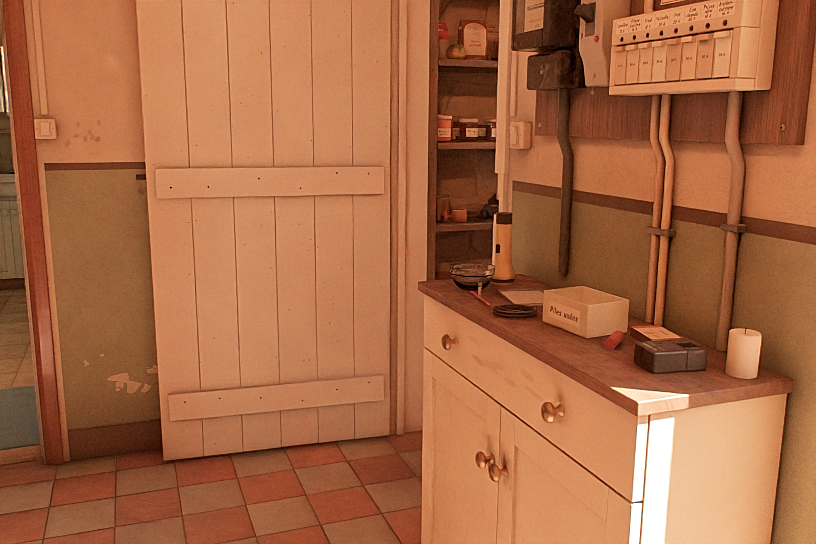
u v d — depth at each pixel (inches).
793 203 43.40
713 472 43.06
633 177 56.98
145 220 105.28
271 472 104.68
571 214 65.24
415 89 108.37
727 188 48.11
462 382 62.28
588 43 55.92
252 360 107.58
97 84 100.01
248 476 103.57
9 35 94.98
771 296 45.28
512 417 54.21
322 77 102.85
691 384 42.39
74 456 107.53
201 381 106.07
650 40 49.14
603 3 54.03
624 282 58.78
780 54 42.72
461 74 129.25
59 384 105.35
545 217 69.35
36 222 99.98
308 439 112.28
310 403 110.46
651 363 44.13
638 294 57.23
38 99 97.91
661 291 53.88
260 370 108.19
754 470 44.19
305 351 109.56
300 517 92.76
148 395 109.93
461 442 64.01
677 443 41.68
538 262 71.05
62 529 89.71
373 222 108.78
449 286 67.27
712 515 43.66
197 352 105.13
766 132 43.99
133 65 101.11
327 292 108.81
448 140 118.58
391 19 105.26
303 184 104.09
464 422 63.15
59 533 88.84
